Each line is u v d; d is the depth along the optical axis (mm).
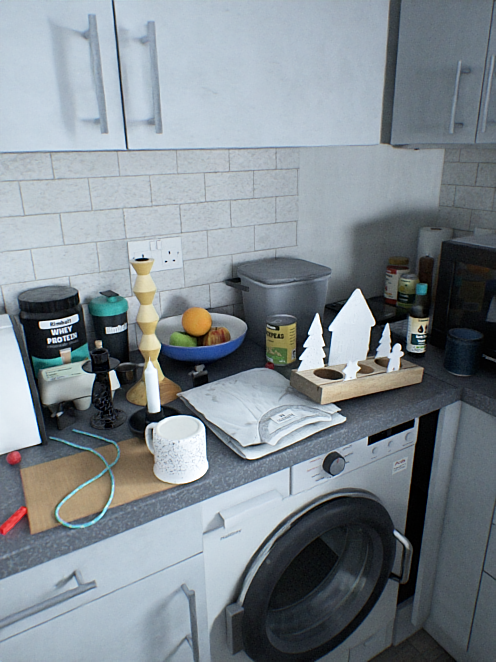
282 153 1403
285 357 1227
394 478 1234
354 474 1147
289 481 1048
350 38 1040
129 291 1292
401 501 1281
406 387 1115
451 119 1289
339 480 1126
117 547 811
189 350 1136
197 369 1118
